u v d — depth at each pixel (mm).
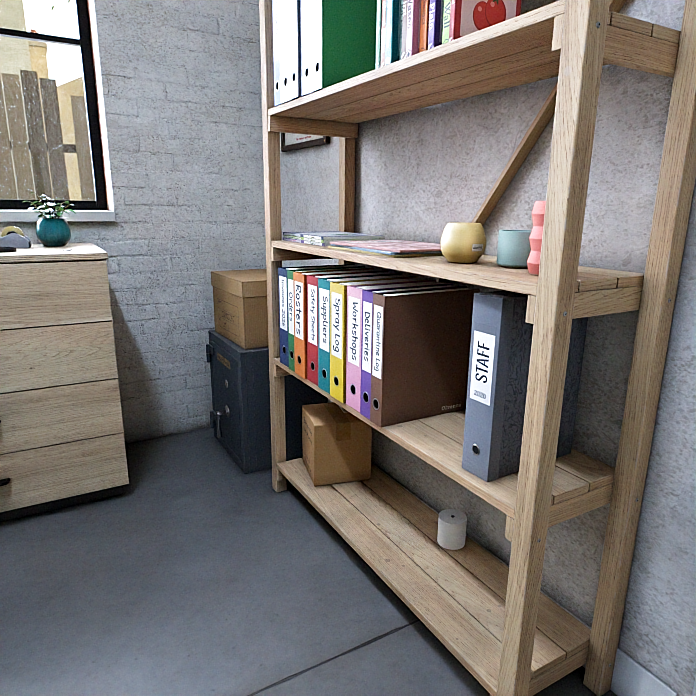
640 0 988
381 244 1423
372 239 1649
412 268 1141
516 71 1102
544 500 929
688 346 986
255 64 2333
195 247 2381
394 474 1908
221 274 2197
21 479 1767
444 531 1503
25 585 1520
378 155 1763
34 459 1773
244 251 2495
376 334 1280
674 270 967
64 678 1226
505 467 1076
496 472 1064
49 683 1212
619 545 1105
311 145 2113
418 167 1594
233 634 1357
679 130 911
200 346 2493
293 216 2379
